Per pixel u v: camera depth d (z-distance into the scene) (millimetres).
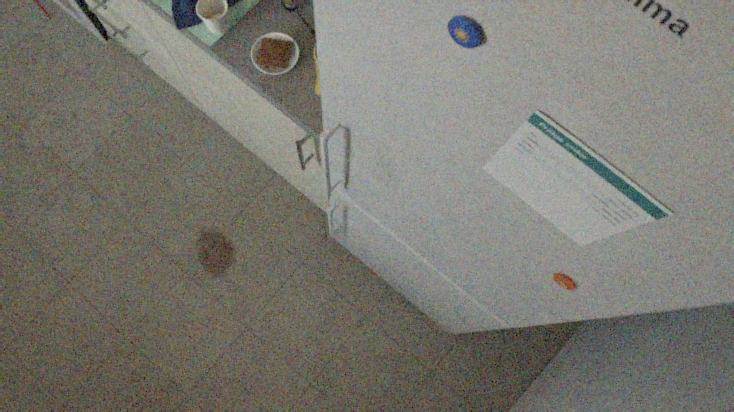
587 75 388
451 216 839
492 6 399
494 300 1058
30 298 1831
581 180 500
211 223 1920
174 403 1753
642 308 628
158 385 1767
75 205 1925
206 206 1937
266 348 1809
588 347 1631
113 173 1961
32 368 1769
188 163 1979
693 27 297
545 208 594
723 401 913
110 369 1776
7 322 1807
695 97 335
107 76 2067
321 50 677
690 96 337
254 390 1771
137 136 2003
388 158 826
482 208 726
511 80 456
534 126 482
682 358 1135
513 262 810
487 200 693
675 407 1017
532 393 1714
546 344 1837
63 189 1940
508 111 497
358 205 1234
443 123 607
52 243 1885
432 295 1455
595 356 1533
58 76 2062
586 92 403
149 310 1832
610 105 396
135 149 1989
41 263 1865
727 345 1034
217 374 1782
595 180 483
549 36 383
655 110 368
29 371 1766
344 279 1879
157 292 1849
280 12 1119
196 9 1042
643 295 600
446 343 1829
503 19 402
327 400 1769
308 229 1924
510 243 757
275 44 1069
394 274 1602
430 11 457
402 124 688
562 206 564
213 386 1771
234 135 1816
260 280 1870
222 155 1991
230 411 1752
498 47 433
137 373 1775
